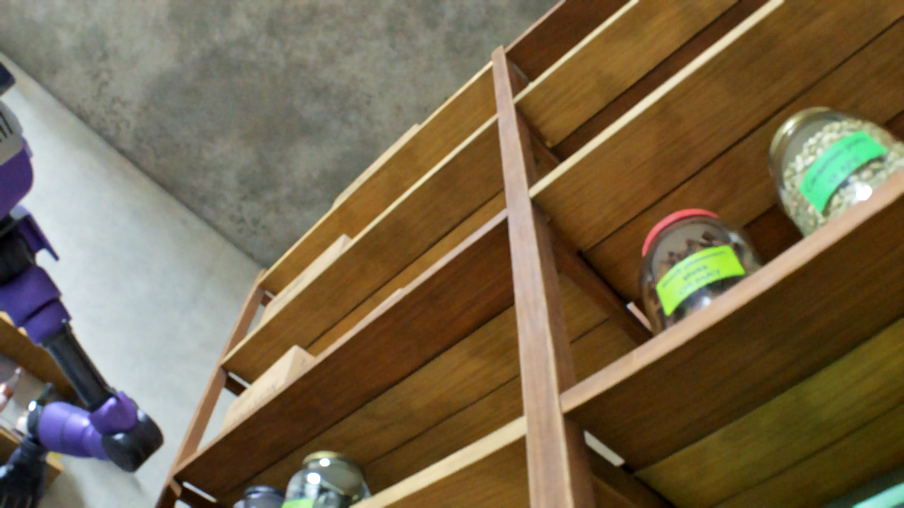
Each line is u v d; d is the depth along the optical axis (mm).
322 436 1154
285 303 1469
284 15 2326
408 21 2333
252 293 1888
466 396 1063
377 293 1430
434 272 902
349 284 1417
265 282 1923
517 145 973
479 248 873
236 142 2679
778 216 816
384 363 1021
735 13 1000
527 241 740
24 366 1753
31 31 2338
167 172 2782
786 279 409
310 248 1835
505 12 2295
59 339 1109
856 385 477
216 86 2516
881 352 452
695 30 1028
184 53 2423
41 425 1295
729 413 499
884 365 461
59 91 2522
